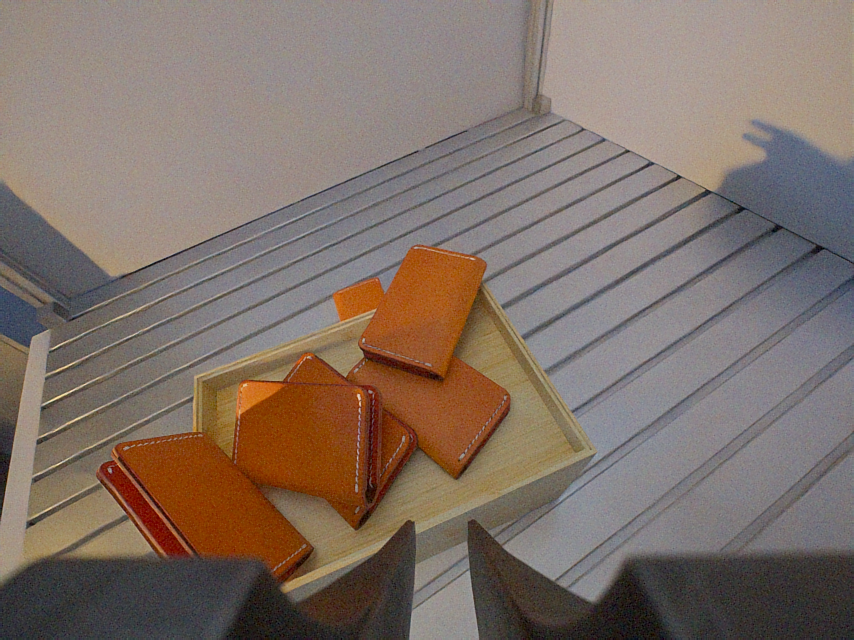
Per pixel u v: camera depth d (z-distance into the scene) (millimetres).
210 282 588
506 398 257
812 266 462
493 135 758
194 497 200
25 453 447
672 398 386
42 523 390
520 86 768
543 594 65
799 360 393
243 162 602
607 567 308
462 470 247
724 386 386
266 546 202
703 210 546
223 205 631
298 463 228
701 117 532
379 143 698
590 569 310
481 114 767
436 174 689
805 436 348
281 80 552
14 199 489
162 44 462
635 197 583
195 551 175
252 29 496
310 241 617
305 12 512
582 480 361
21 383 1179
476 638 292
